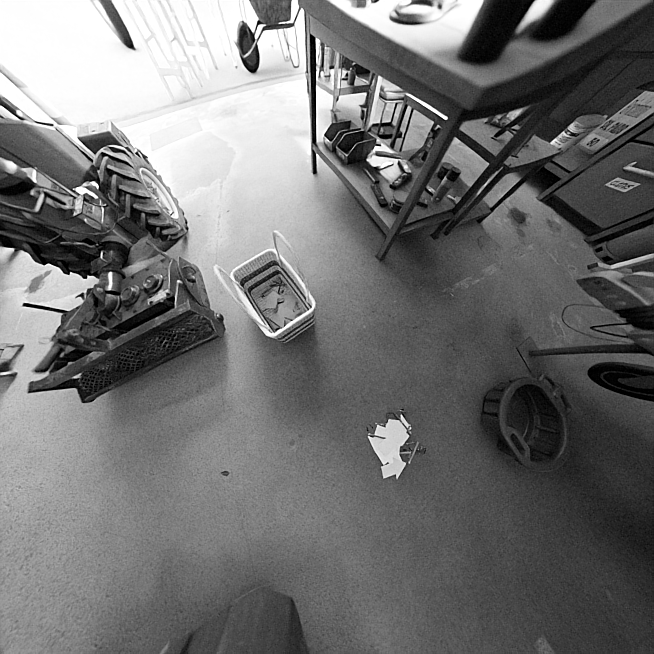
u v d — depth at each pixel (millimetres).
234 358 920
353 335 950
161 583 628
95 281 1078
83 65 2260
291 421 834
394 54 395
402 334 949
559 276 1065
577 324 958
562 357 897
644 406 816
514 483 723
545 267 1086
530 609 606
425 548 661
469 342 932
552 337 934
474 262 1084
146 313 737
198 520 701
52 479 737
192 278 835
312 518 711
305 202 1229
